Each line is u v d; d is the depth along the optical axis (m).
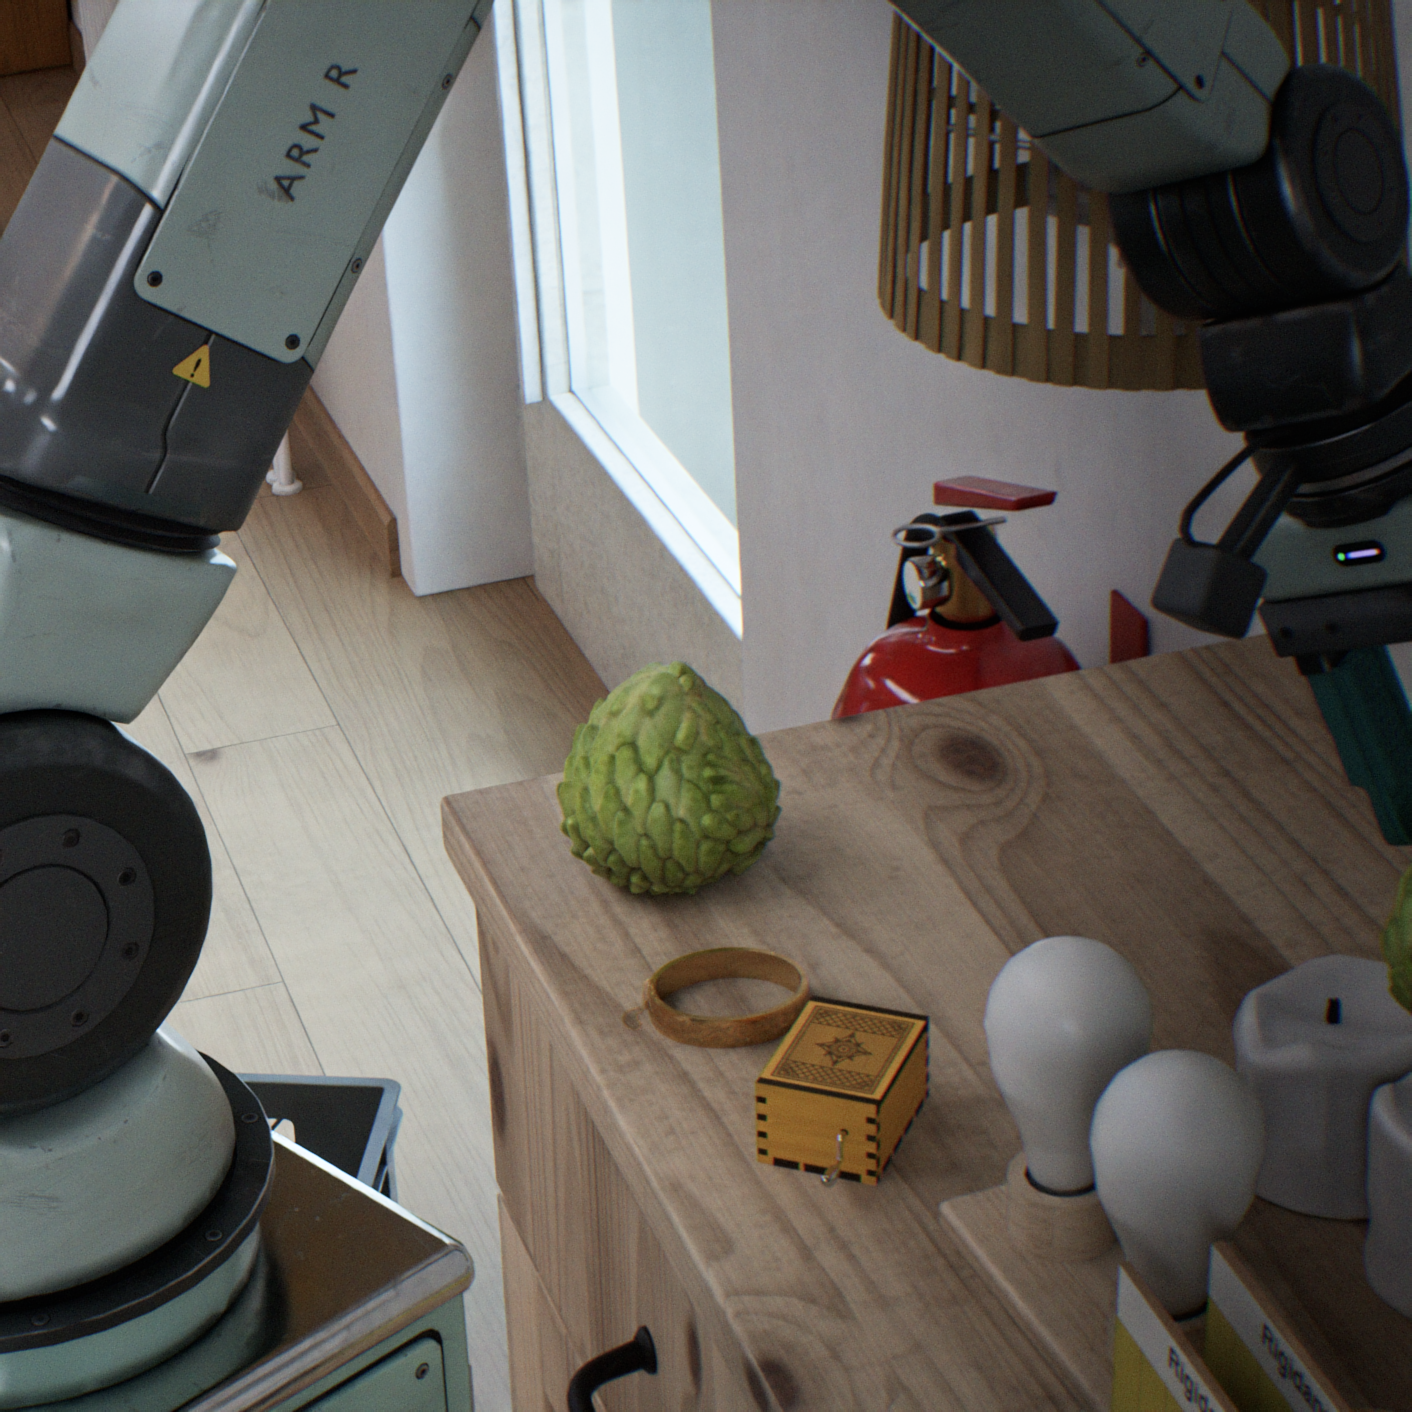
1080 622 1.934
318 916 3.252
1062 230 1.251
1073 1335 1.211
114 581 0.929
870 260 2.159
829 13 2.138
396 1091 2.683
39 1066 0.966
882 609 2.271
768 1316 1.264
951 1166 1.327
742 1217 1.318
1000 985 1.217
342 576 3.866
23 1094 0.968
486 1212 2.821
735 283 2.446
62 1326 0.977
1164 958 1.429
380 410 3.786
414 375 3.673
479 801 1.617
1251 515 1.062
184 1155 0.992
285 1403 1.012
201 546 0.948
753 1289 1.279
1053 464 1.928
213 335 0.921
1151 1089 1.135
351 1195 1.066
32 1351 0.987
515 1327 1.738
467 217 3.600
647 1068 1.412
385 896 3.267
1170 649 1.815
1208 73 1.003
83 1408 0.994
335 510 4.017
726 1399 1.334
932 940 1.465
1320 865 1.474
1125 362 1.261
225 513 0.941
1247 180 1.027
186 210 0.905
